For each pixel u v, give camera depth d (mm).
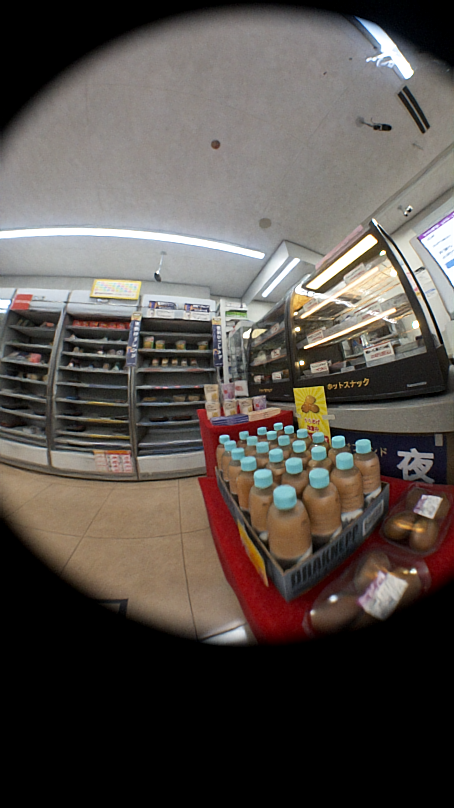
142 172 911
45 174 446
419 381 287
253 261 2383
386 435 322
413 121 467
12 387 632
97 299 1294
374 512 153
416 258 1578
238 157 999
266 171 1150
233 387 775
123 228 1369
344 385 501
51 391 790
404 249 1721
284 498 143
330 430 502
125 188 983
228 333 1894
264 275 2487
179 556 299
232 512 247
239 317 2023
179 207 1365
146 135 637
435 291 1383
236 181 1219
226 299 3234
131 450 986
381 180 1131
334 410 476
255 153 979
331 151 940
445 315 1275
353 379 472
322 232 1921
